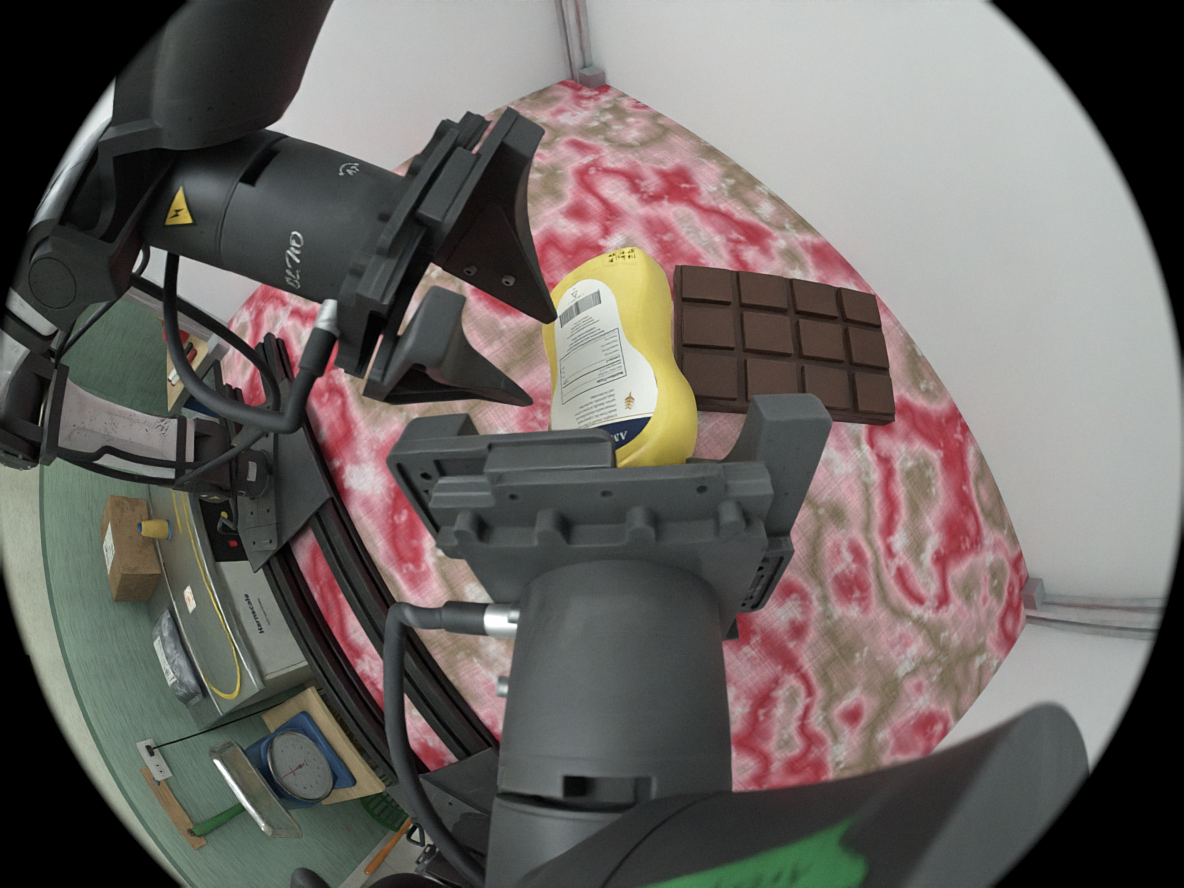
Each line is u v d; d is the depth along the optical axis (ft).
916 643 1.115
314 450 1.433
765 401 0.304
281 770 1.611
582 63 1.676
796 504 0.359
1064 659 0.571
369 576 1.314
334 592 1.369
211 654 1.806
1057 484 0.776
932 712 1.023
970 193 0.647
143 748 0.877
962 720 0.955
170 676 1.570
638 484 0.260
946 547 1.172
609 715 0.206
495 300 1.525
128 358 2.407
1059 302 0.515
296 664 2.312
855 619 1.178
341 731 2.275
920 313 1.214
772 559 0.402
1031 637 0.898
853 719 1.090
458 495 0.296
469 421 0.345
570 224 1.567
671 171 1.589
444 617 0.351
